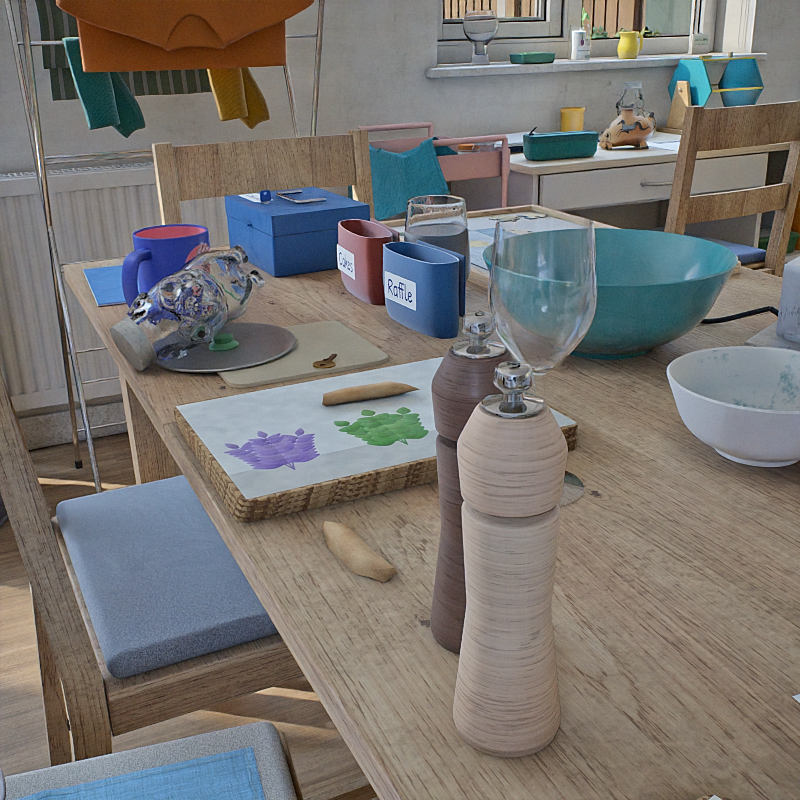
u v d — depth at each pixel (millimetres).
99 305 1228
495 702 453
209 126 2604
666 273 1087
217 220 2596
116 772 838
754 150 2787
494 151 2449
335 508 704
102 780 829
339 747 1545
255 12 1913
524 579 431
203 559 1170
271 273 1357
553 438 415
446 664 530
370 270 1187
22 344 2481
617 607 577
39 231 2411
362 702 502
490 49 3073
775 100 3400
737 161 2771
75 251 2462
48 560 915
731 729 477
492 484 413
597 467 757
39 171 2018
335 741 1558
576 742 471
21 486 881
